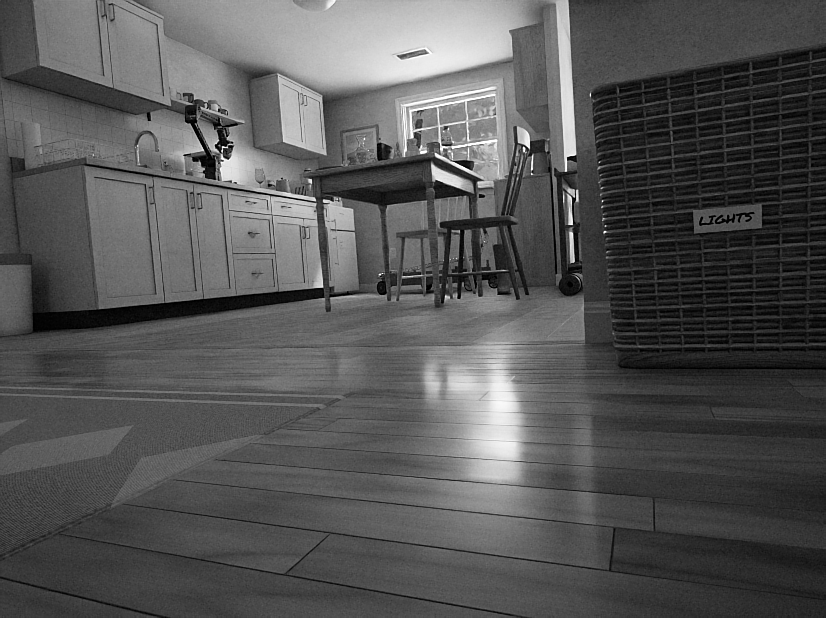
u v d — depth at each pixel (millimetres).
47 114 3369
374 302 3676
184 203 3572
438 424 661
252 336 1913
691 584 306
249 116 5140
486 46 4890
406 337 1569
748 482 434
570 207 4455
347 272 5522
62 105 3459
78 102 3560
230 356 1420
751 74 793
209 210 3777
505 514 409
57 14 3116
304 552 373
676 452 511
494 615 291
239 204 4064
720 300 846
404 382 928
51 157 3382
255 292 4182
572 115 4888
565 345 1212
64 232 3024
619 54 1166
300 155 5643
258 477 523
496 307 2473
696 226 841
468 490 458
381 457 556
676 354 878
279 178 5531
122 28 3512
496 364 1037
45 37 3040
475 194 3422
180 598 327
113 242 3080
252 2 3835
